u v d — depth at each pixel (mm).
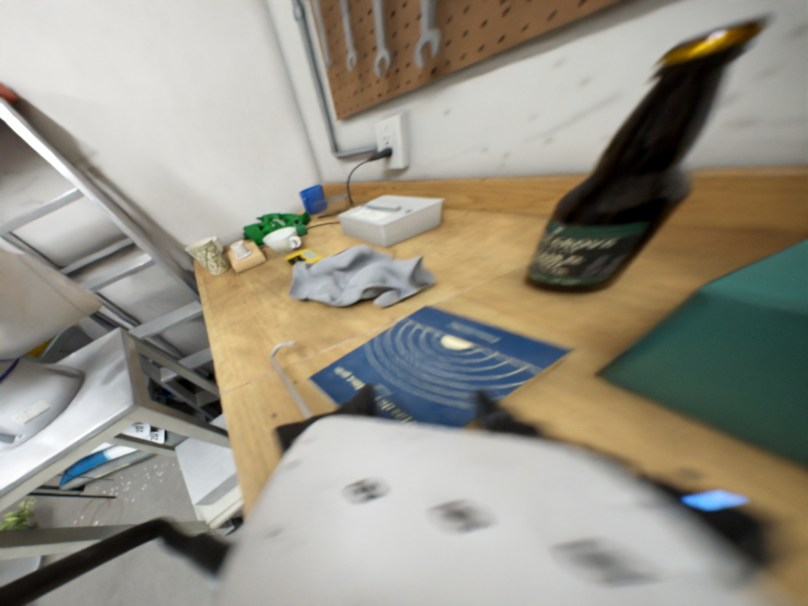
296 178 870
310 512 64
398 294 328
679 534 51
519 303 272
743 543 58
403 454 83
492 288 302
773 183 214
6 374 381
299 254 562
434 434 97
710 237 250
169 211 837
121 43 569
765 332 108
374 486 69
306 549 54
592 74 268
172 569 844
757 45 195
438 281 348
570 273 237
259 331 414
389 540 53
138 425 1119
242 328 440
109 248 831
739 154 229
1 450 379
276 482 79
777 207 220
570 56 272
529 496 61
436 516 57
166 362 723
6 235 731
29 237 783
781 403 118
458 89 377
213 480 753
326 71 544
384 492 67
